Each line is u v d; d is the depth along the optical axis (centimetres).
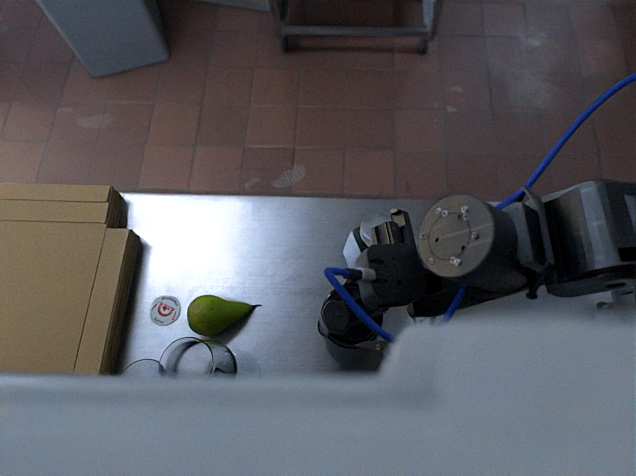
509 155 184.8
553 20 210.5
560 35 207.3
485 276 31.6
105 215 72.6
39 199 73.7
